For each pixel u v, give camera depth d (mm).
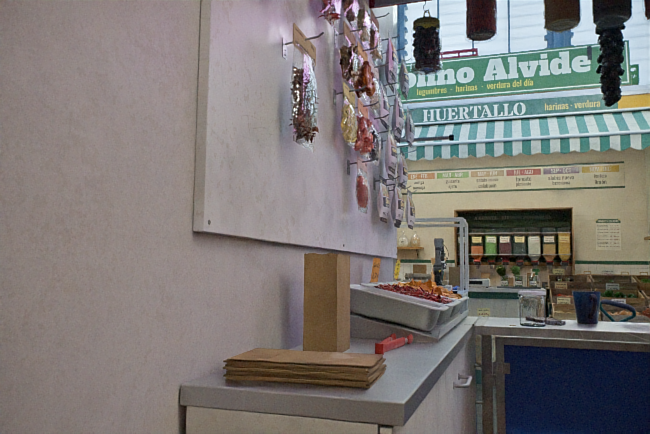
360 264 1807
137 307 742
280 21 1167
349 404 748
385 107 1898
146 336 759
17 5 573
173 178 826
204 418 810
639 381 1993
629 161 7764
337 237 1511
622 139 5015
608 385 2021
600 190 7839
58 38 623
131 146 737
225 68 939
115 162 707
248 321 1047
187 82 866
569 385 2059
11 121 563
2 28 555
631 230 7673
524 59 5862
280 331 1187
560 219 7939
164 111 808
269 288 1138
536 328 1781
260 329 1095
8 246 556
